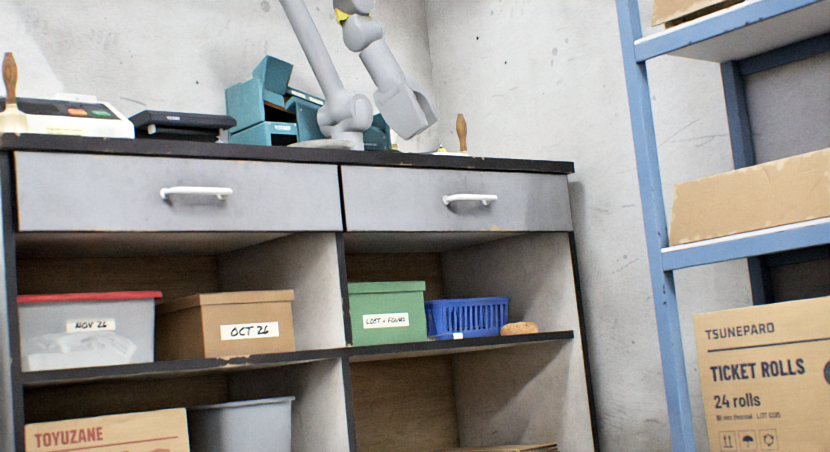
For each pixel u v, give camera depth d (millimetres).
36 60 2502
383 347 2388
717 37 2260
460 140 2896
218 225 2155
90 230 1999
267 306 2320
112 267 2504
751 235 2059
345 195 2346
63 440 2023
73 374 1977
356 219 2353
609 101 2743
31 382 1931
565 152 2842
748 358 2102
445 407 3005
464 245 2944
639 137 2239
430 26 3210
